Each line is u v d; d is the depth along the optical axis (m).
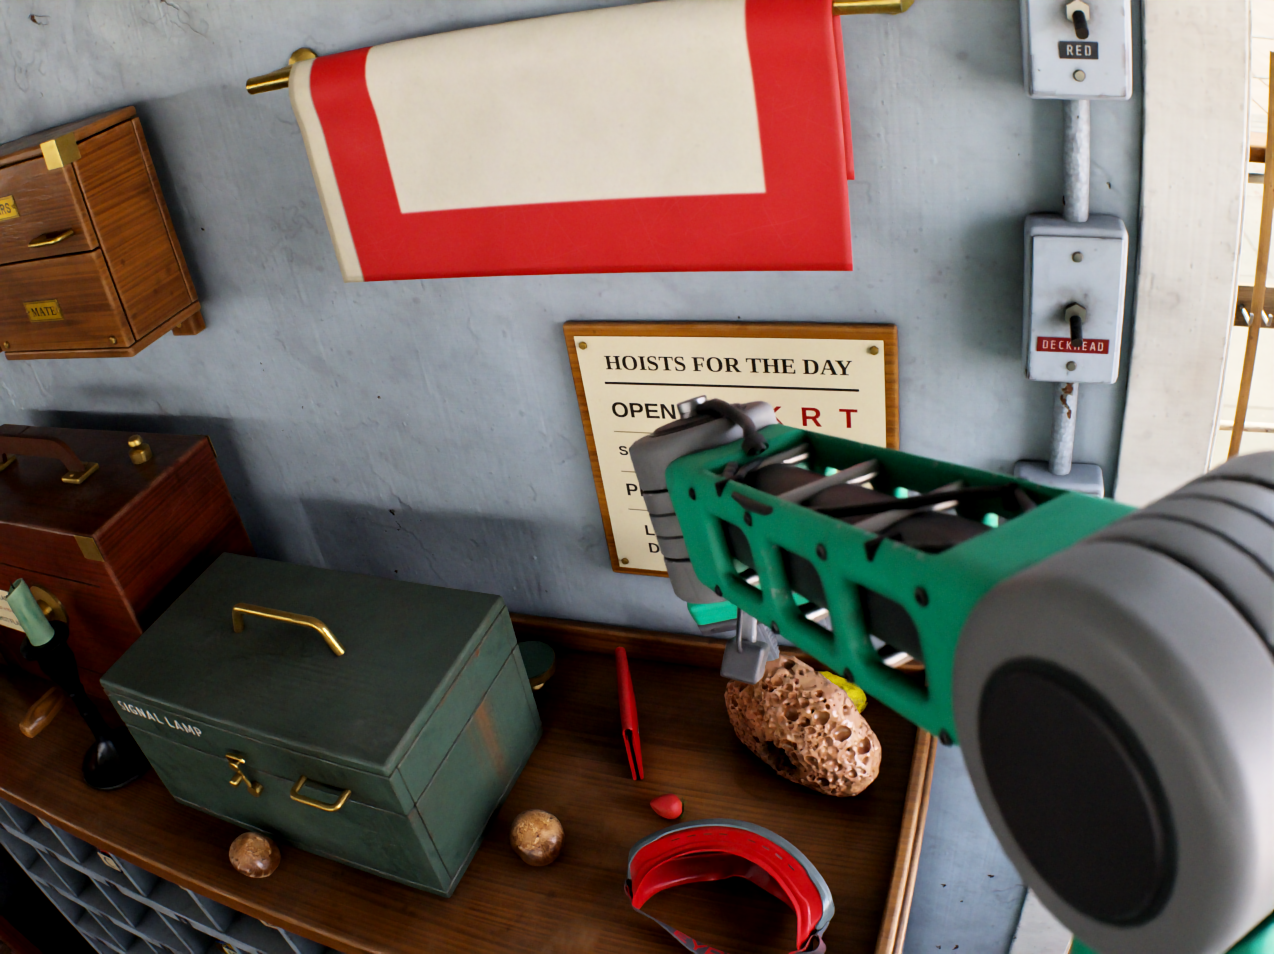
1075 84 0.517
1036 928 1.009
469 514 0.962
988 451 0.719
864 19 0.581
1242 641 0.151
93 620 0.935
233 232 0.872
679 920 0.708
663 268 0.651
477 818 0.794
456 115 0.641
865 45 0.590
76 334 0.850
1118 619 0.161
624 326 0.767
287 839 0.822
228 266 0.898
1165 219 0.566
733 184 0.600
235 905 0.791
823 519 0.307
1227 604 0.157
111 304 0.807
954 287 0.660
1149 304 0.601
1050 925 0.998
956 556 0.244
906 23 0.572
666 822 0.793
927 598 0.247
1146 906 0.162
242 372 0.972
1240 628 0.153
